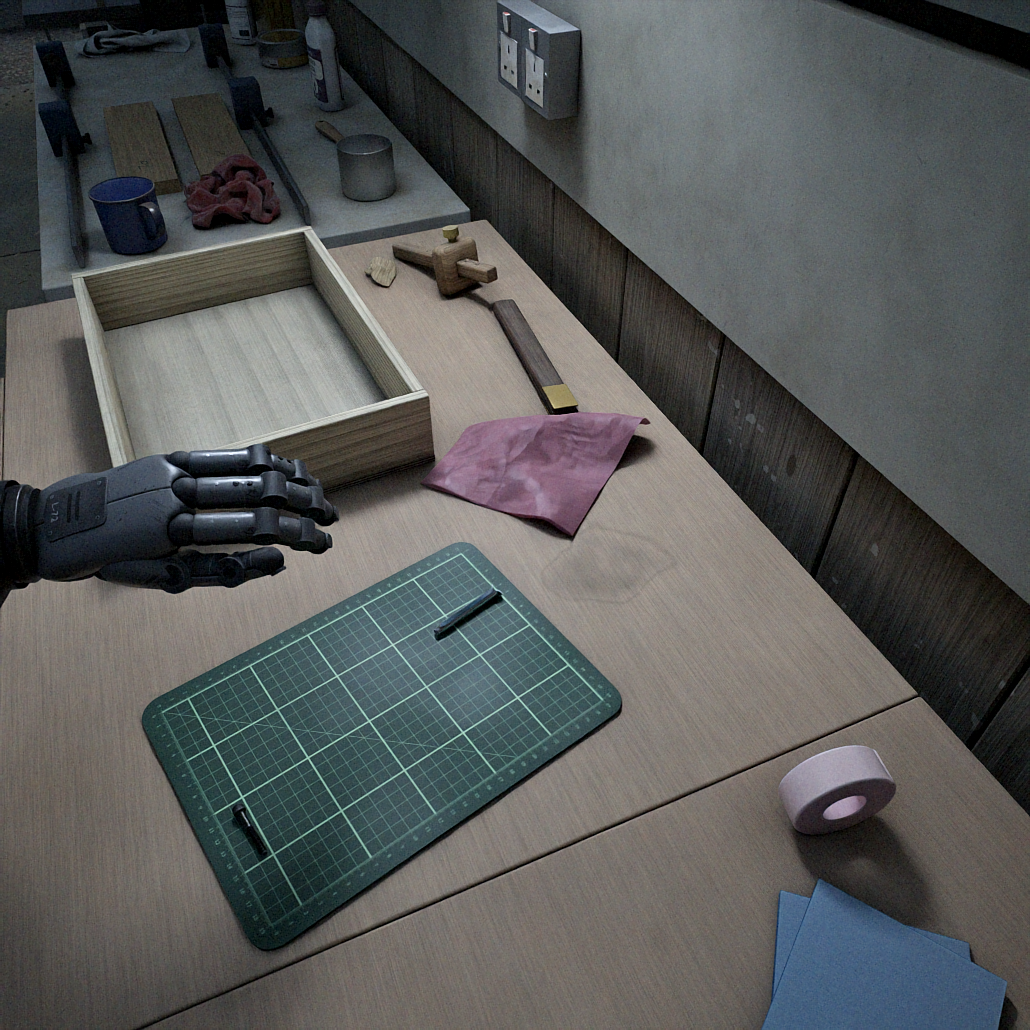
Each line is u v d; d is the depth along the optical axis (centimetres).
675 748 61.1
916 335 57.6
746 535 76.7
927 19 52.4
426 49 134.4
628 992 49.5
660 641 68.1
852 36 55.7
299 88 173.3
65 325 103.3
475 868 54.8
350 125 157.9
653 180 83.0
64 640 68.4
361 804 57.7
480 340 100.5
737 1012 48.7
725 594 71.6
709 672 65.9
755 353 75.3
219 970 50.5
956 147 50.8
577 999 49.3
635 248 90.0
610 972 50.3
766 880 54.2
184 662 66.8
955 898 53.3
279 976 50.2
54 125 143.9
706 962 50.7
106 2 216.8
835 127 59.2
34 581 50.6
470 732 61.7
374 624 69.0
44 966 50.7
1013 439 52.7
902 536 67.2
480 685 64.7
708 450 91.5
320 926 52.3
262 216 128.0
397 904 53.2
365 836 56.1
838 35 56.7
